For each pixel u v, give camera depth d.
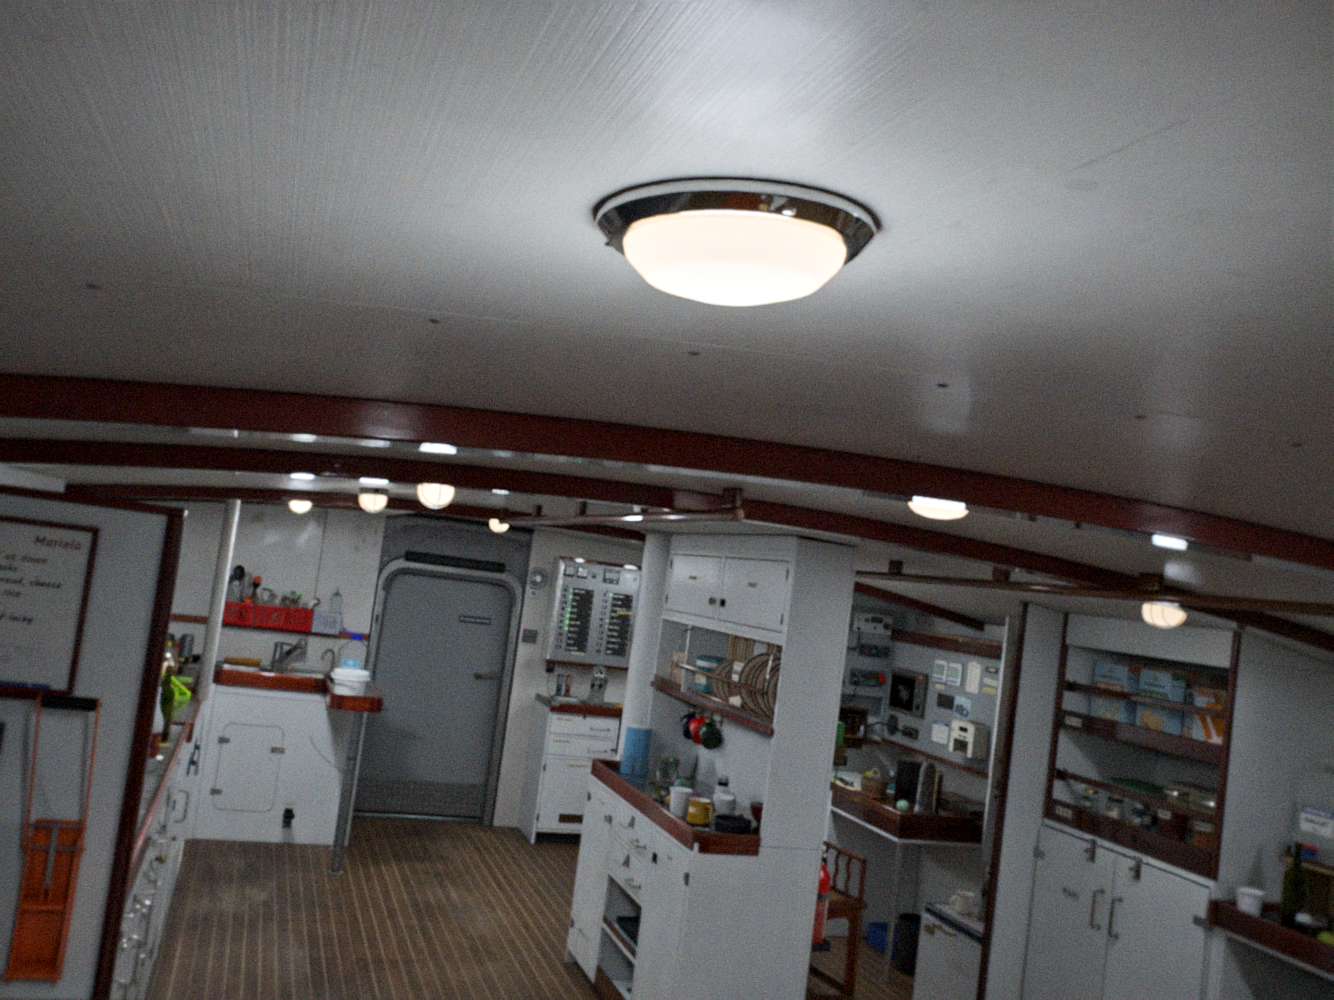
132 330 1.074
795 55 0.416
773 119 0.478
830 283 0.754
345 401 1.532
